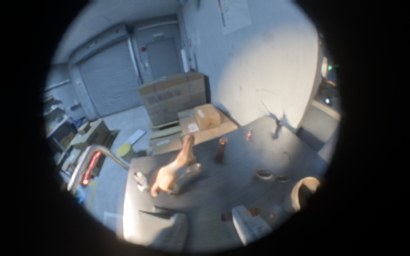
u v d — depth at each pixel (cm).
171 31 241.7
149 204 19.0
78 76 189.4
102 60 207.6
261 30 40.6
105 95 261.8
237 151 34.1
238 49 71.0
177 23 232.3
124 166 34.7
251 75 68.4
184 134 98.4
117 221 33.6
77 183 8.8
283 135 32.8
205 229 11.7
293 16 16.0
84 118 224.8
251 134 40.0
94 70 209.2
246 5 37.5
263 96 62.2
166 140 104.0
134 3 106.0
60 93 126.2
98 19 91.3
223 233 9.7
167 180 18.2
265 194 16.1
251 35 50.7
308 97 26.9
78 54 136.6
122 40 205.1
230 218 12.2
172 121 174.0
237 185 22.2
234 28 62.5
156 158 37.1
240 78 83.7
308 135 37.2
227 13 58.9
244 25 51.1
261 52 49.9
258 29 42.3
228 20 63.3
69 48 97.1
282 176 15.7
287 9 16.2
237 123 110.4
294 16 15.5
